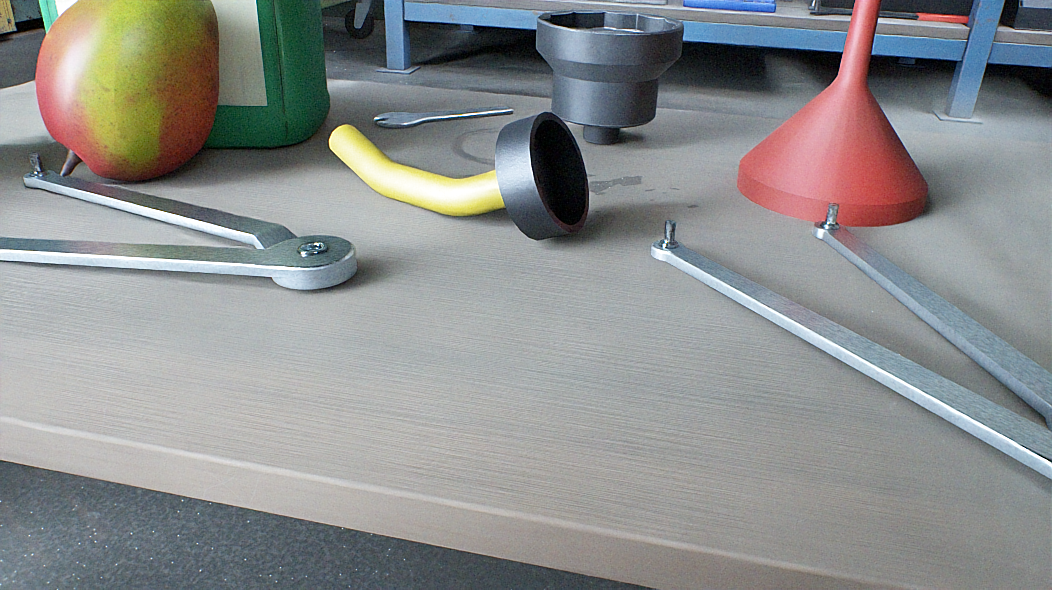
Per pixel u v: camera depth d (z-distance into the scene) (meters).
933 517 0.279
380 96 0.771
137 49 0.485
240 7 0.560
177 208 0.474
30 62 1.837
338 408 0.323
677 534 0.267
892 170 0.518
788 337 0.386
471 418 0.320
